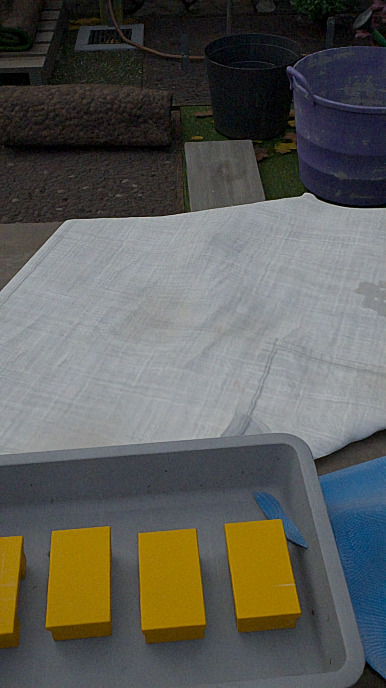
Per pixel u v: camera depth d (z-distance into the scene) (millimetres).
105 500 474
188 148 2479
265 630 412
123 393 553
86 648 406
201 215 725
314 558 416
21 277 665
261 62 2647
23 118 2545
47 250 696
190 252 665
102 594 404
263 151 2532
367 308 614
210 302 615
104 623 393
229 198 2234
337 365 566
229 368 560
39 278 663
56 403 547
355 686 391
